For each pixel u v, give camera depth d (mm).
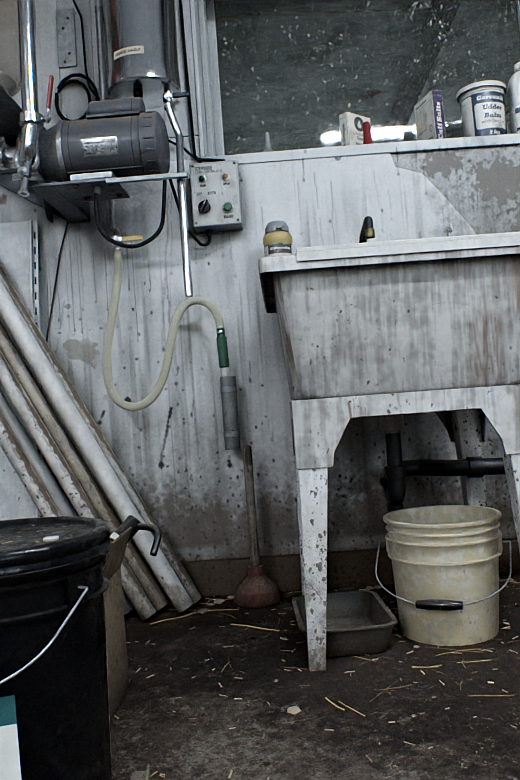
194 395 1991
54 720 877
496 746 1003
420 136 2111
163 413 1992
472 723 1081
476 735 1041
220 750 1056
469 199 1990
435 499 1965
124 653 1317
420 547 1442
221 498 1982
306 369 1370
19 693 853
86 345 2001
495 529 1467
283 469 1979
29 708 858
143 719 1184
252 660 1431
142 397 1995
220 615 1764
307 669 1361
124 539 1292
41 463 1803
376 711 1152
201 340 1994
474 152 1992
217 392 1989
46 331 2007
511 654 1354
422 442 1970
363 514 1970
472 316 1354
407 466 1742
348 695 1224
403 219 1986
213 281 1997
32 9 1615
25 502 1875
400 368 1364
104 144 1652
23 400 1770
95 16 1975
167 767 1014
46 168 1693
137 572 1804
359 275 1353
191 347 1994
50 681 875
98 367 2001
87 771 914
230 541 1979
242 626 1662
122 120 1666
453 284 1350
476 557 1426
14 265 1963
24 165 1611
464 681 1245
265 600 1807
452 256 1321
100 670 959
